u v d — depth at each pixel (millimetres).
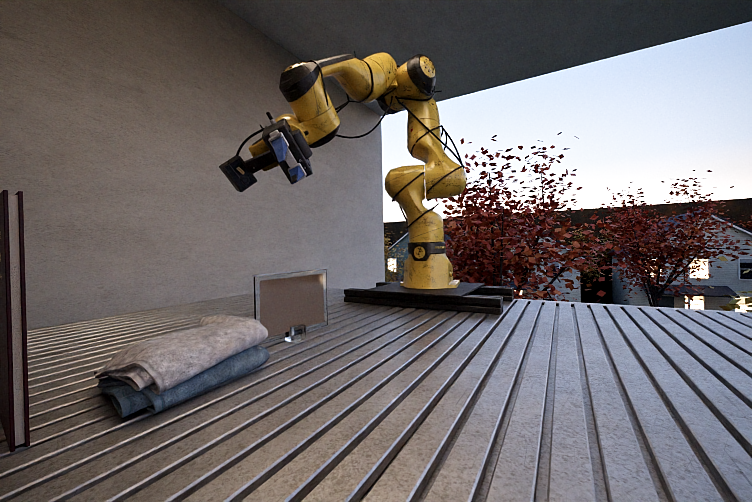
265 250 2210
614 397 363
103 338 663
